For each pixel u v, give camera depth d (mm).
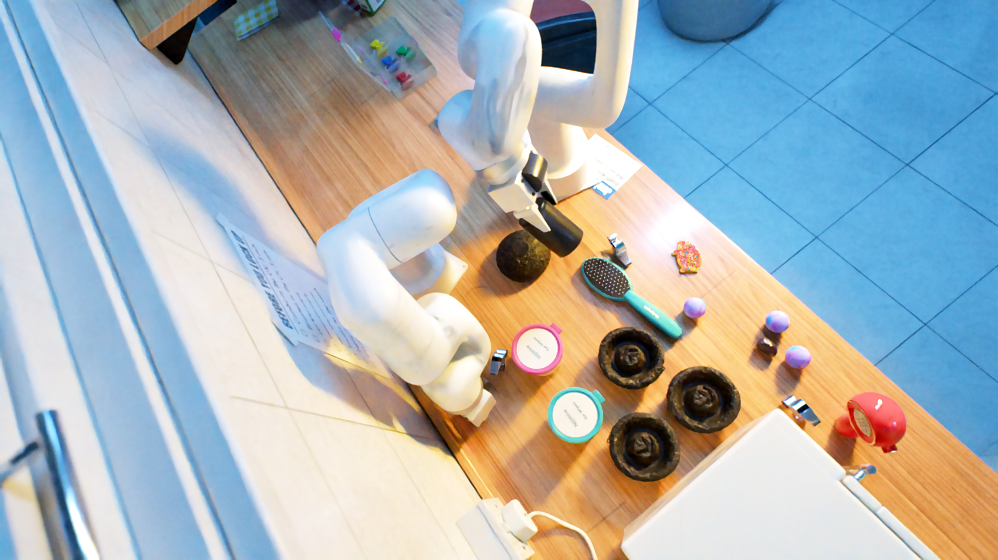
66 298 391
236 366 468
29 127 473
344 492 479
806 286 1759
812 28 2087
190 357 362
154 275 395
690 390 860
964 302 1634
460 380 749
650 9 2305
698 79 2128
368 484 533
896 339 1643
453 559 587
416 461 708
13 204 428
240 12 1522
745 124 2012
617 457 840
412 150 1202
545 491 887
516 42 601
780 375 864
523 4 635
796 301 898
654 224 1005
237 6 1535
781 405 849
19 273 381
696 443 858
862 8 2066
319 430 522
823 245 1792
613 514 851
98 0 958
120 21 992
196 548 300
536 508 881
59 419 286
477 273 1057
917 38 1970
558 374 949
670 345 921
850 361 847
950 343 1605
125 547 304
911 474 777
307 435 493
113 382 354
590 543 839
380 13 1384
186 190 668
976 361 1573
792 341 878
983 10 1947
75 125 478
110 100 657
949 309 1637
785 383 858
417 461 712
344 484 489
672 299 948
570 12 1748
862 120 1910
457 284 1059
